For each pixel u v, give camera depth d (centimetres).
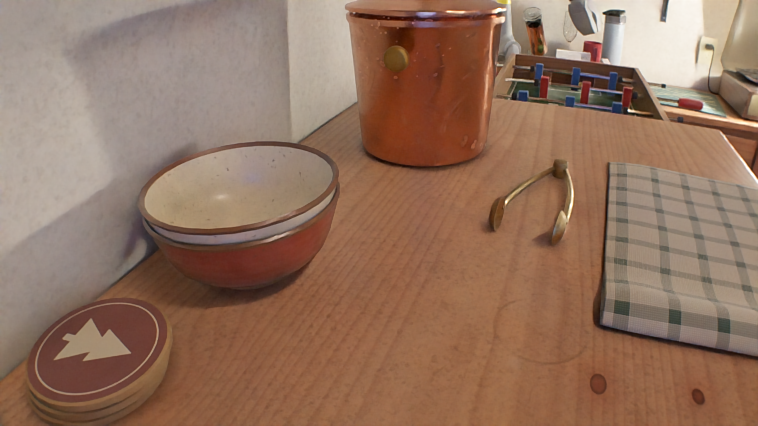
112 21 32.7
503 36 158.2
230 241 29.8
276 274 33.1
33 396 24.4
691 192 47.4
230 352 30.6
